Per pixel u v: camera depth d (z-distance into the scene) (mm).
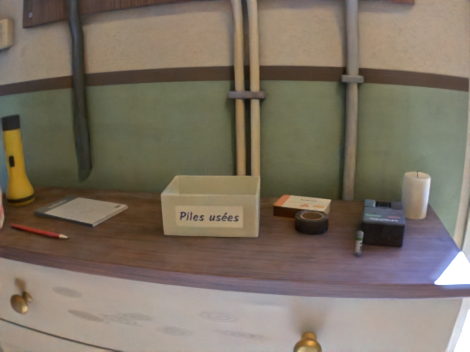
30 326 579
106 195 741
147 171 763
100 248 525
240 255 503
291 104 673
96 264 491
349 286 430
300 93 665
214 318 492
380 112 646
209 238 554
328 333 467
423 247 498
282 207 616
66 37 718
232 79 681
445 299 423
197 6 655
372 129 657
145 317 515
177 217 554
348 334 462
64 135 779
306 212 585
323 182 701
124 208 663
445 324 433
